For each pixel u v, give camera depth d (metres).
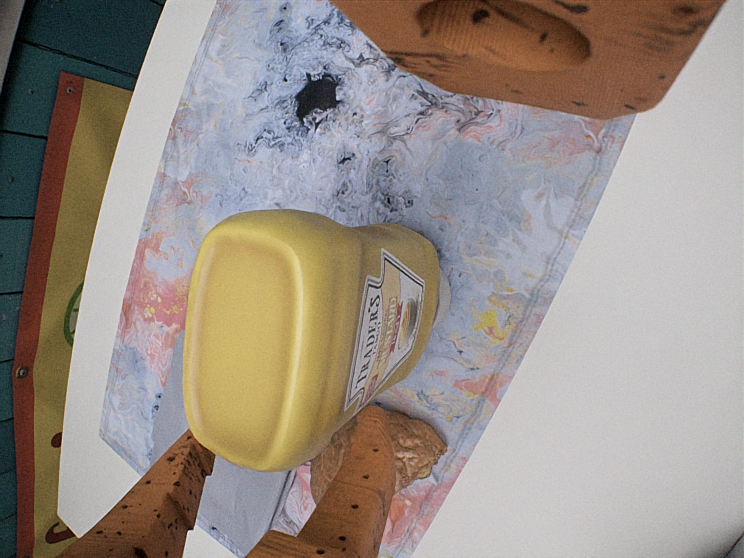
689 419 0.202
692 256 0.198
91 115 0.509
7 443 0.557
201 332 0.120
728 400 0.194
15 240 0.485
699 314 0.198
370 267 0.138
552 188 0.219
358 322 0.132
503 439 0.237
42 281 0.536
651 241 0.204
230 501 0.305
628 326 0.211
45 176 0.488
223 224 0.114
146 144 0.317
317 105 0.262
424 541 0.258
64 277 0.566
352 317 0.122
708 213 0.193
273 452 0.113
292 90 0.268
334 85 0.257
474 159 0.232
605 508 0.219
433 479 0.248
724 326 0.194
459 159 0.235
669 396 0.205
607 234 0.212
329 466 0.240
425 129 0.240
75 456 0.387
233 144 0.286
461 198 0.236
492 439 0.240
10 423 0.554
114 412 0.353
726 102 0.185
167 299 0.317
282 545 0.084
